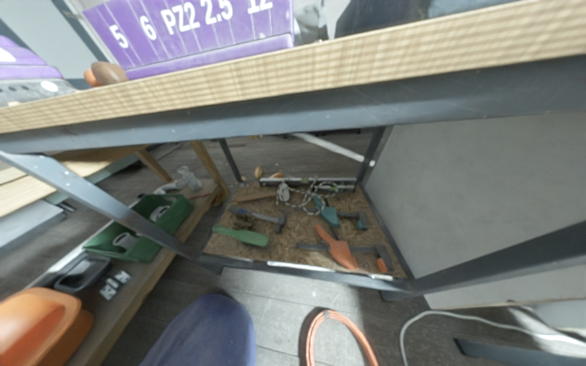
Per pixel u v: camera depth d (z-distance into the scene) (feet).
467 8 0.174
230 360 1.066
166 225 1.898
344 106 0.278
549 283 0.680
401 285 1.277
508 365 1.264
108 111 0.303
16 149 0.555
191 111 0.333
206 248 1.790
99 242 1.731
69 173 0.759
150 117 0.361
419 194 1.422
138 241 1.570
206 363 0.983
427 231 1.334
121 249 1.902
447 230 1.152
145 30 0.225
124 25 0.225
